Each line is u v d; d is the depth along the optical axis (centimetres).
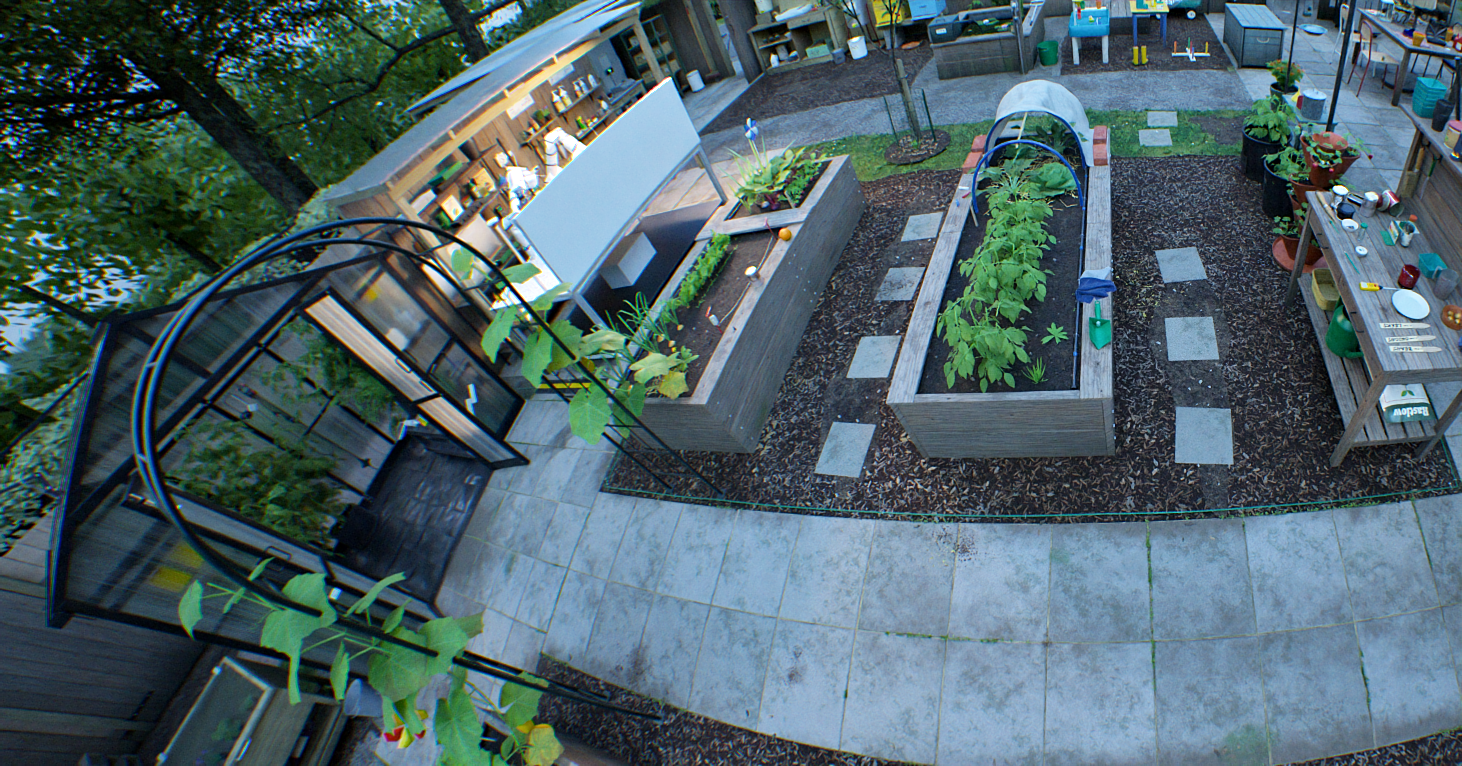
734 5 615.9
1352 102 521.9
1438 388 277.7
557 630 183.2
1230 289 332.6
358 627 52.4
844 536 233.6
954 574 223.4
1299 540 228.1
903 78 428.0
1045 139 336.9
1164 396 282.3
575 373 308.0
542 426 274.1
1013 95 338.3
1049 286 270.4
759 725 172.6
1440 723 169.1
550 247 220.3
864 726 177.8
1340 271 232.7
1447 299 211.3
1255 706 183.4
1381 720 174.0
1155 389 285.4
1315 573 217.6
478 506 225.6
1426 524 227.3
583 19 436.7
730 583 214.2
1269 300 325.6
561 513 230.2
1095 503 244.7
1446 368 187.8
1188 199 397.2
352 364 181.3
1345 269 224.2
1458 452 250.8
